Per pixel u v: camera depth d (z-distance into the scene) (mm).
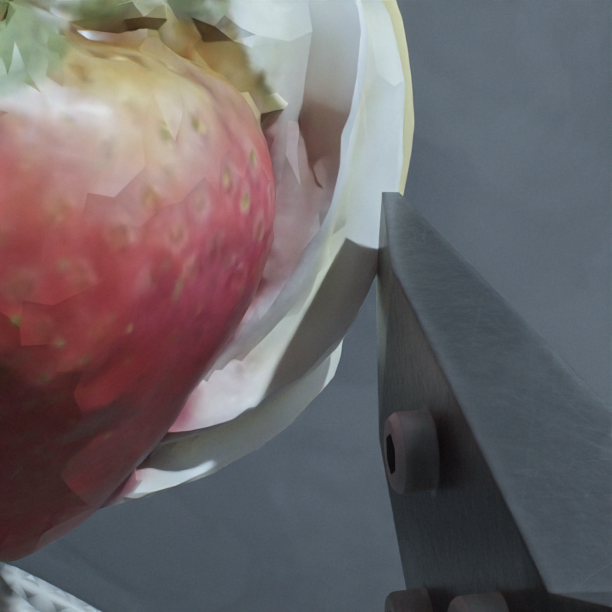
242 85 114
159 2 106
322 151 121
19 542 115
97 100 96
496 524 85
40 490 109
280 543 222
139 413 109
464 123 207
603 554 78
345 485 220
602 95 207
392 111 125
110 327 98
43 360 96
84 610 220
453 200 210
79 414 102
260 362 128
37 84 94
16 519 112
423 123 207
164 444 127
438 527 101
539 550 79
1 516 111
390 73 124
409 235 117
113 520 220
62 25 102
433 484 101
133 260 97
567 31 205
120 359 101
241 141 106
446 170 209
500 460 87
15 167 92
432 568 104
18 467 105
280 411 133
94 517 219
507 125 208
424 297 107
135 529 220
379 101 124
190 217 100
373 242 129
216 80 108
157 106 99
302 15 116
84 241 94
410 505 111
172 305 102
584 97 207
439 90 206
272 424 133
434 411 100
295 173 121
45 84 94
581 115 208
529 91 207
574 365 217
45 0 104
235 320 112
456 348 100
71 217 94
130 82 98
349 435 218
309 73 118
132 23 105
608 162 210
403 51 134
